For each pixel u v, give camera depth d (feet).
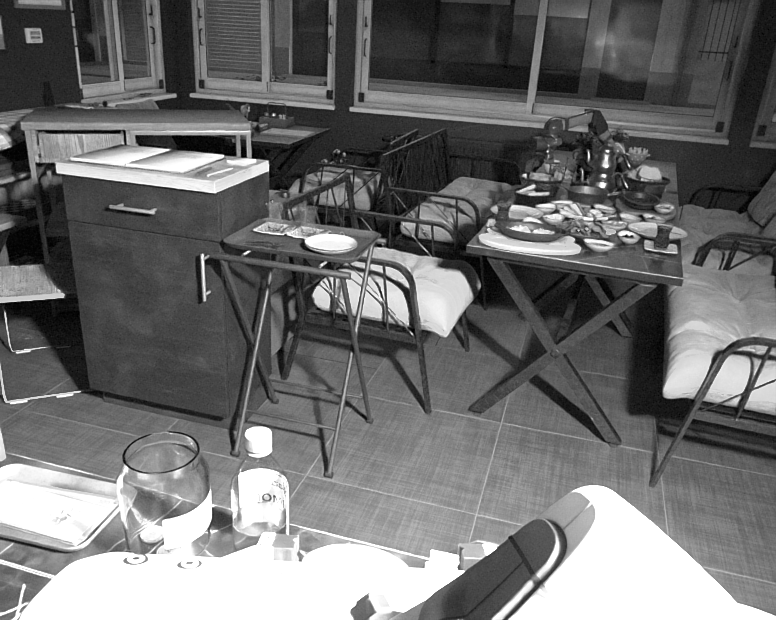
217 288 7.756
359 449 8.519
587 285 14.353
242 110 16.298
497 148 16.209
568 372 8.668
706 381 7.472
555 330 12.146
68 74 14.493
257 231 7.855
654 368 10.961
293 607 0.665
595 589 0.354
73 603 0.628
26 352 10.438
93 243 8.029
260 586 0.704
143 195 7.588
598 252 8.403
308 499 7.595
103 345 8.565
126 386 8.706
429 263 10.175
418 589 0.714
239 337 8.365
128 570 0.725
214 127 11.225
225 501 7.497
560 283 11.970
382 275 9.716
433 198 13.961
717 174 15.448
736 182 15.395
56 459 8.039
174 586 0.696
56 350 10.545
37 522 2.718
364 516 7.381
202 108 18.500
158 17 17.392
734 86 14.897
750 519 7.644
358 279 9.452
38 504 2.815
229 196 7.559
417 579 0.736
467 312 12.707
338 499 7.620
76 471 3.058
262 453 2.406
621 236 8.853
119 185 7.631
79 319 11.614
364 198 14.578
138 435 8.567
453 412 9.433
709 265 11.364
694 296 9.438
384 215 10.863
